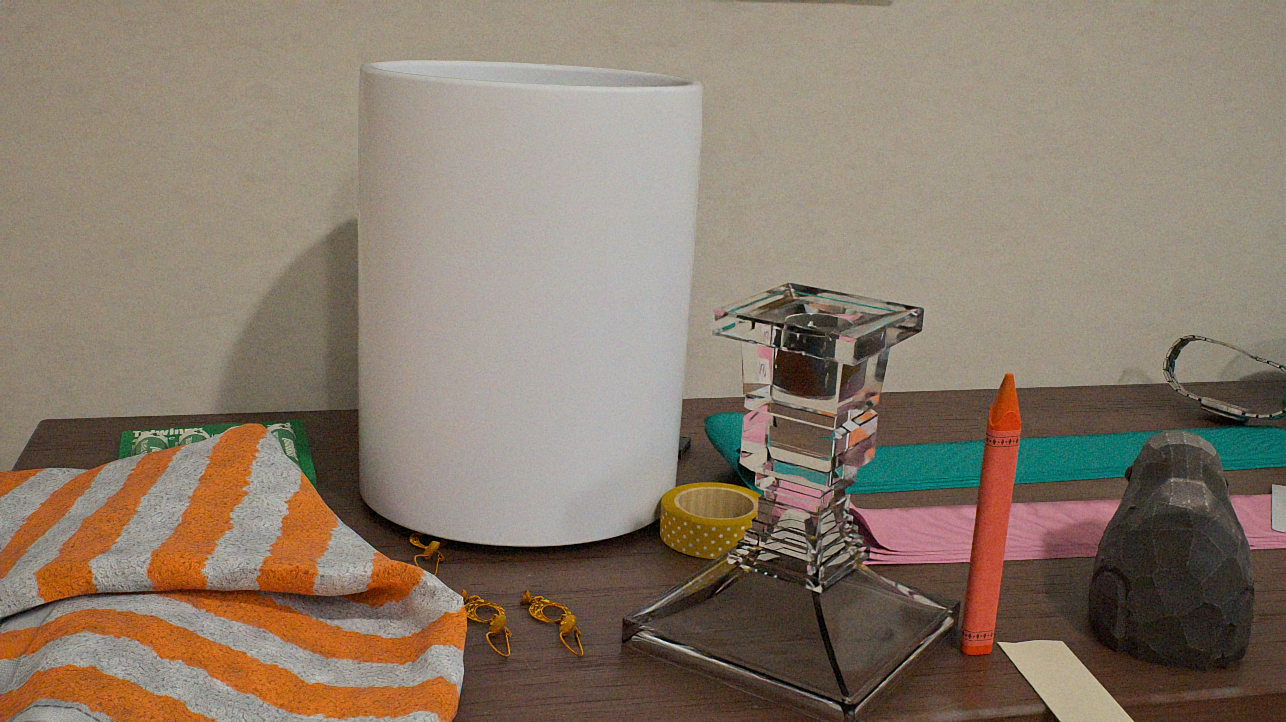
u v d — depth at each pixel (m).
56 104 0.644
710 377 0.755
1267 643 0.494
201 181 0.668
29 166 0.650
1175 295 0.800
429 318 0.518
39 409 0.685
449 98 0.494
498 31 0.676
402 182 0.512
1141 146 0.767
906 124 0.734
